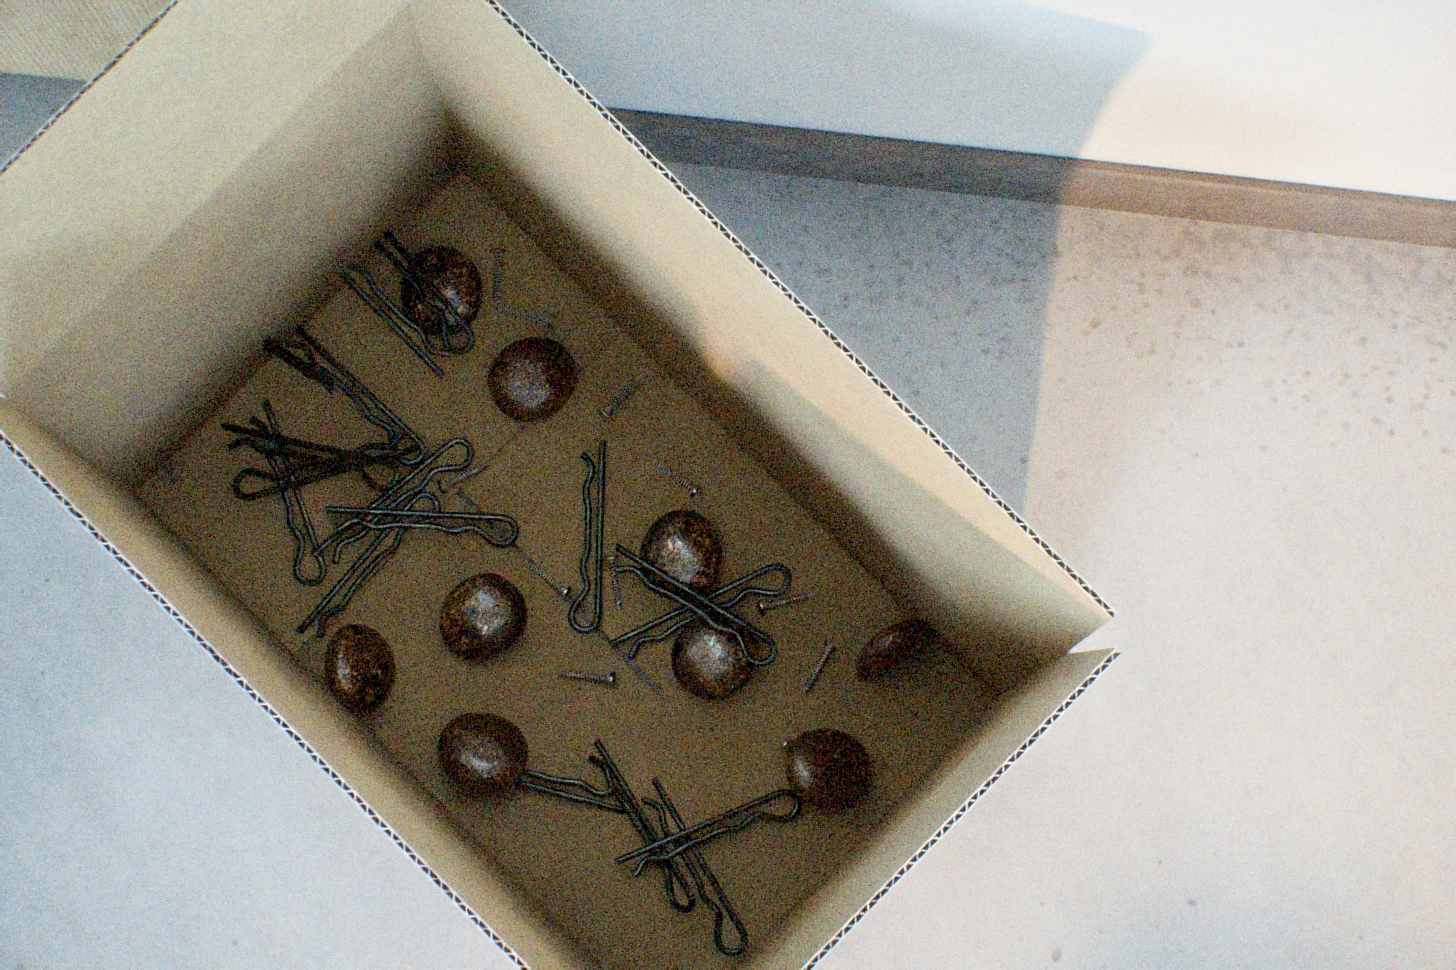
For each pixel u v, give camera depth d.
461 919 1.745
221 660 1.295
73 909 1.743
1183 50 1.479
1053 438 1.775
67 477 1.365
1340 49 1.448
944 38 1.504
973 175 1.740
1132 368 1.780
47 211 1.358
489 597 1.740
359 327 1.772
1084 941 1.746
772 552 1.764
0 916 1.743
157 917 1.743
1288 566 1.769
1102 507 1.771
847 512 1.636
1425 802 1.756
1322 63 1.474
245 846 1.748
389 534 1.760
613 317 1.767
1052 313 1.783
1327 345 1.782
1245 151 1.653
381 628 1.758
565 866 1.742
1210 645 1.764
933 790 1.416
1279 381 1.780
